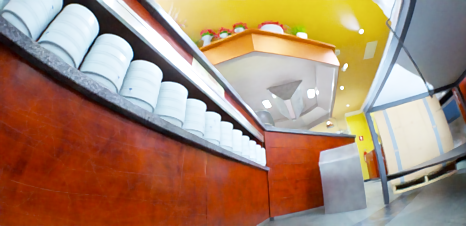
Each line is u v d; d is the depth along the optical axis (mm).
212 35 2806
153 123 455
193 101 708
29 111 180
